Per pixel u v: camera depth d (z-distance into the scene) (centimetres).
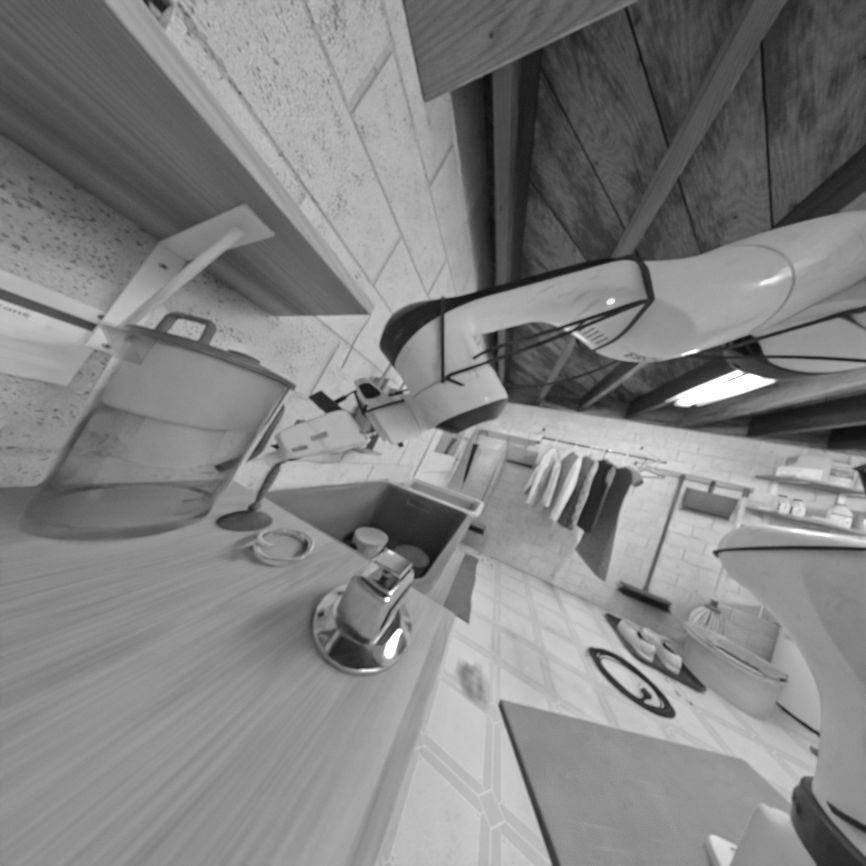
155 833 7.3
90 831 7.1
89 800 7.5
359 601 15.7
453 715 68.2
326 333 45.4
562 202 76.4
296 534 27.2
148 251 23.7
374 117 37.7
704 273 16.2
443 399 20.1
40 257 19.2
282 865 7.4
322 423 20.4
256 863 7.3
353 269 45.0
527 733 23.0
